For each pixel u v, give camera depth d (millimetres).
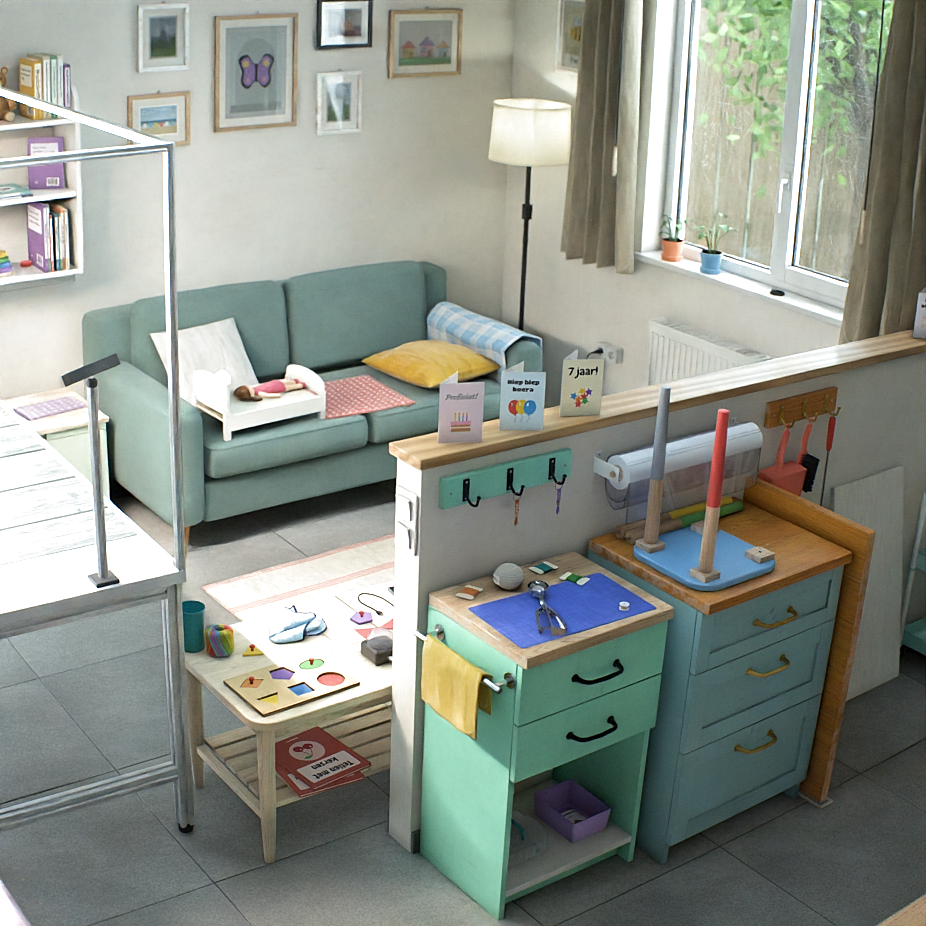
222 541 5469
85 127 5395
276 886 3552
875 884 3593
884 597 4515
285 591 5086
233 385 5593
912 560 4600
